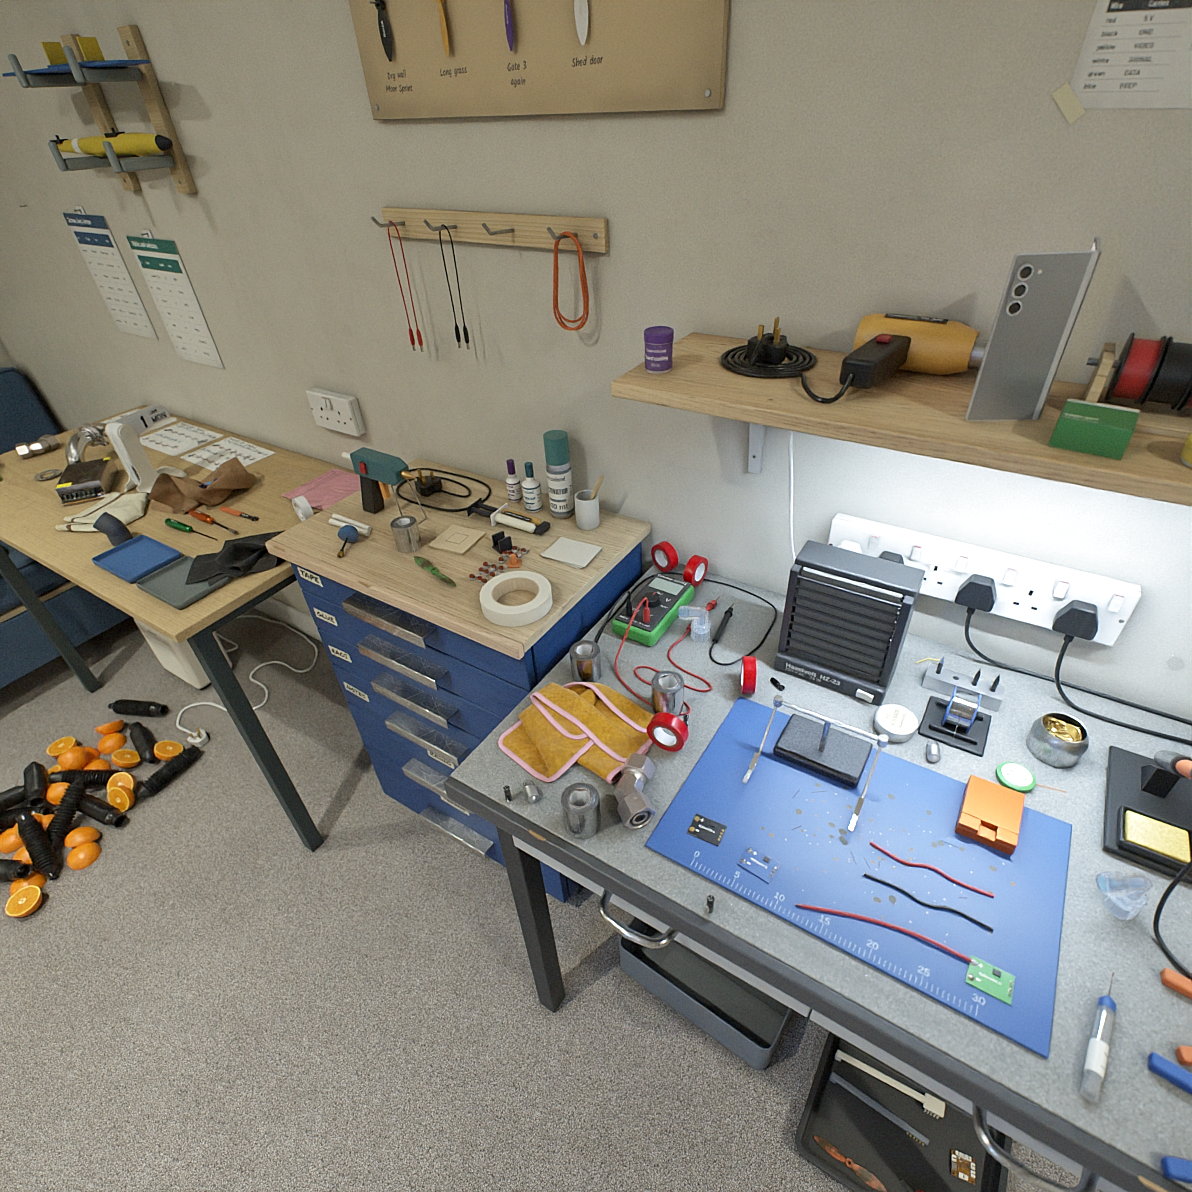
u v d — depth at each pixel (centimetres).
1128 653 90.3
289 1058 132.1
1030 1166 114.3
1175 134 62.5
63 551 142.0
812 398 75.5
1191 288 67.6
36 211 181.4
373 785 183.4
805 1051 129.2
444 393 134.3
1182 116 61.7
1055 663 96.6
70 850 171.5
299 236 132.3
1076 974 66.0
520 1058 130.4
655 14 78.6
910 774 85.0
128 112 139.5
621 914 152.0
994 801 79.2
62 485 157.6
